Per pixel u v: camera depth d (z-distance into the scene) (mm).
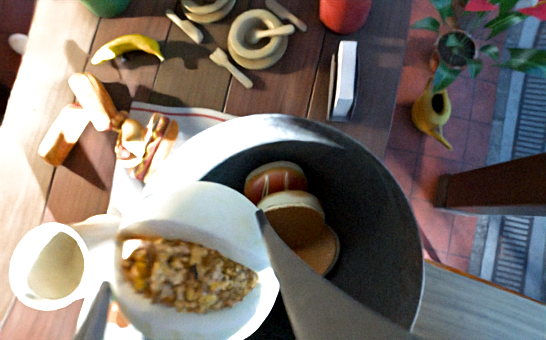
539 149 1339
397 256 348
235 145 390
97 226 614
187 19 726
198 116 696
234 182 501
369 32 683
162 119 650
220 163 423
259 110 687
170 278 148
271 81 692
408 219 302
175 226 156
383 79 669
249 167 487
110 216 681
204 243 158
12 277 539
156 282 147
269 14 671
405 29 676
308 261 479
